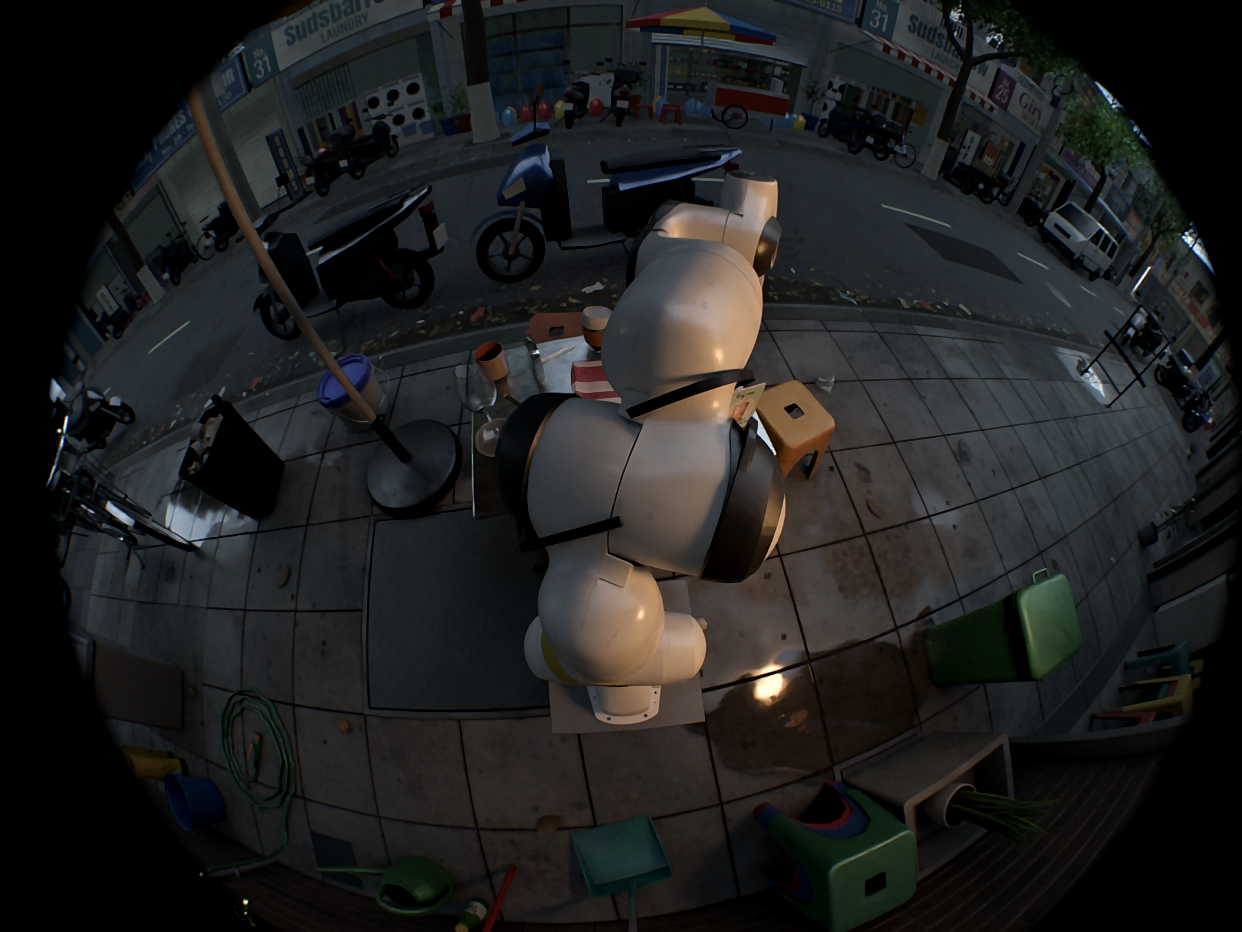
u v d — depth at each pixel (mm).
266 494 1267
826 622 1212
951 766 666
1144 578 1177
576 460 237
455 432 1553
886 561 1324
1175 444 2104
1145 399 2463
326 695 970
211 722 752
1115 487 1572
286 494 1363
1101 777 336
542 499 249
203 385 1937
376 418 1144
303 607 1124
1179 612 747
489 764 945
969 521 1415
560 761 972
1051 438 1738
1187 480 1756
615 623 246
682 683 772
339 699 973
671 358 215
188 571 1082
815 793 913
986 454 1618
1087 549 1324
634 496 230
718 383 218
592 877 764
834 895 441
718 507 226
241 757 726
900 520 1413
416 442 1427
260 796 658
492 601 1217
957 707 1014
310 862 578
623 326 220
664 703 749
